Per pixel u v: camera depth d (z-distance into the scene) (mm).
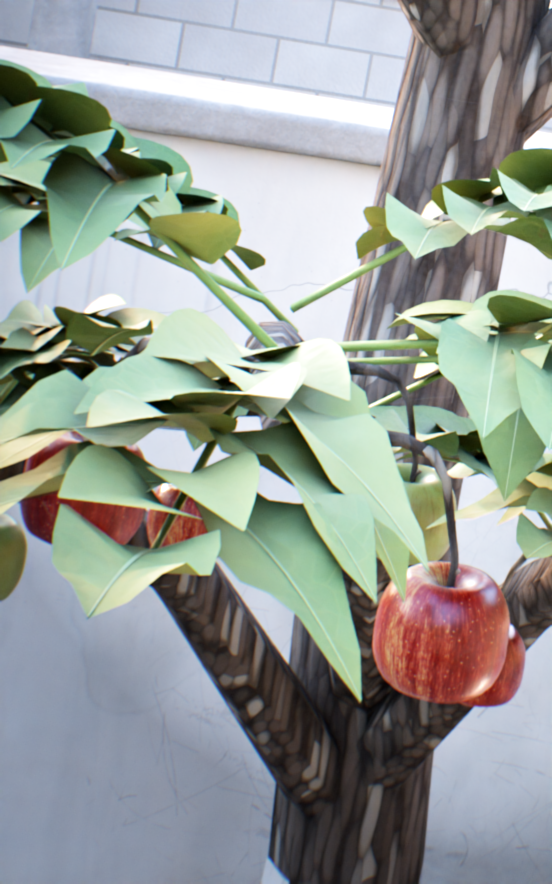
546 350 803
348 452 641
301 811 1737
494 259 1682
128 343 1176
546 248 991
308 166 2452
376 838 1738
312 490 610
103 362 1263
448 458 1308
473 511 1079
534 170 922
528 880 2749
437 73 1641
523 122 1665
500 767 2700
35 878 2550
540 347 808
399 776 1711
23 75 764
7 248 2372
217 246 833
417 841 1774
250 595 2549
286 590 570
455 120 1637
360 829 1731
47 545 2462
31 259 926
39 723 2507
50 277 2393
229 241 832
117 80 2401
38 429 588
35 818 2533
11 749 2504
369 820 1732
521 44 1647
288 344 1006
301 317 2490
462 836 2707
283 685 1620
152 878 2595
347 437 647
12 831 2528
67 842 2552
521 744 2701
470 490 2601
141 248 1008
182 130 2376
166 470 576
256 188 2440
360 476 634
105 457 565
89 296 2411
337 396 696
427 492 1122
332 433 647
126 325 1168
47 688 2501
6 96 778
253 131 2399
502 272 2550
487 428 772
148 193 784
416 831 1770
